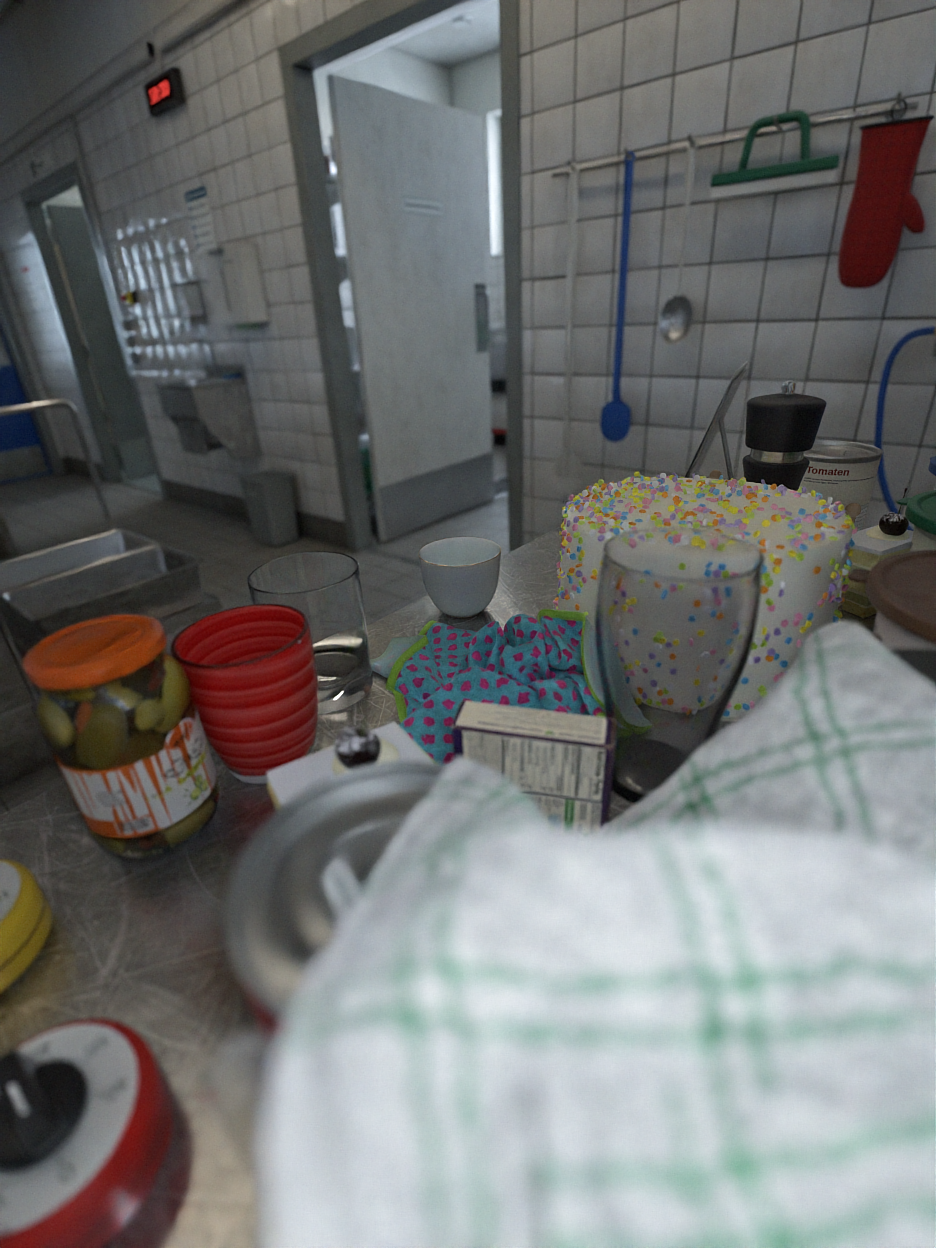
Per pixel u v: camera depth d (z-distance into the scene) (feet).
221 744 1.227
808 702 0.690
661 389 6.288
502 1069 0.301
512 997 0.321
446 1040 0.301
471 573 1.836
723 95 4.979
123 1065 0.708
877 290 4.846
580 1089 0.281
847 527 1.370
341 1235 0.233
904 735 0.598
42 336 16.266
